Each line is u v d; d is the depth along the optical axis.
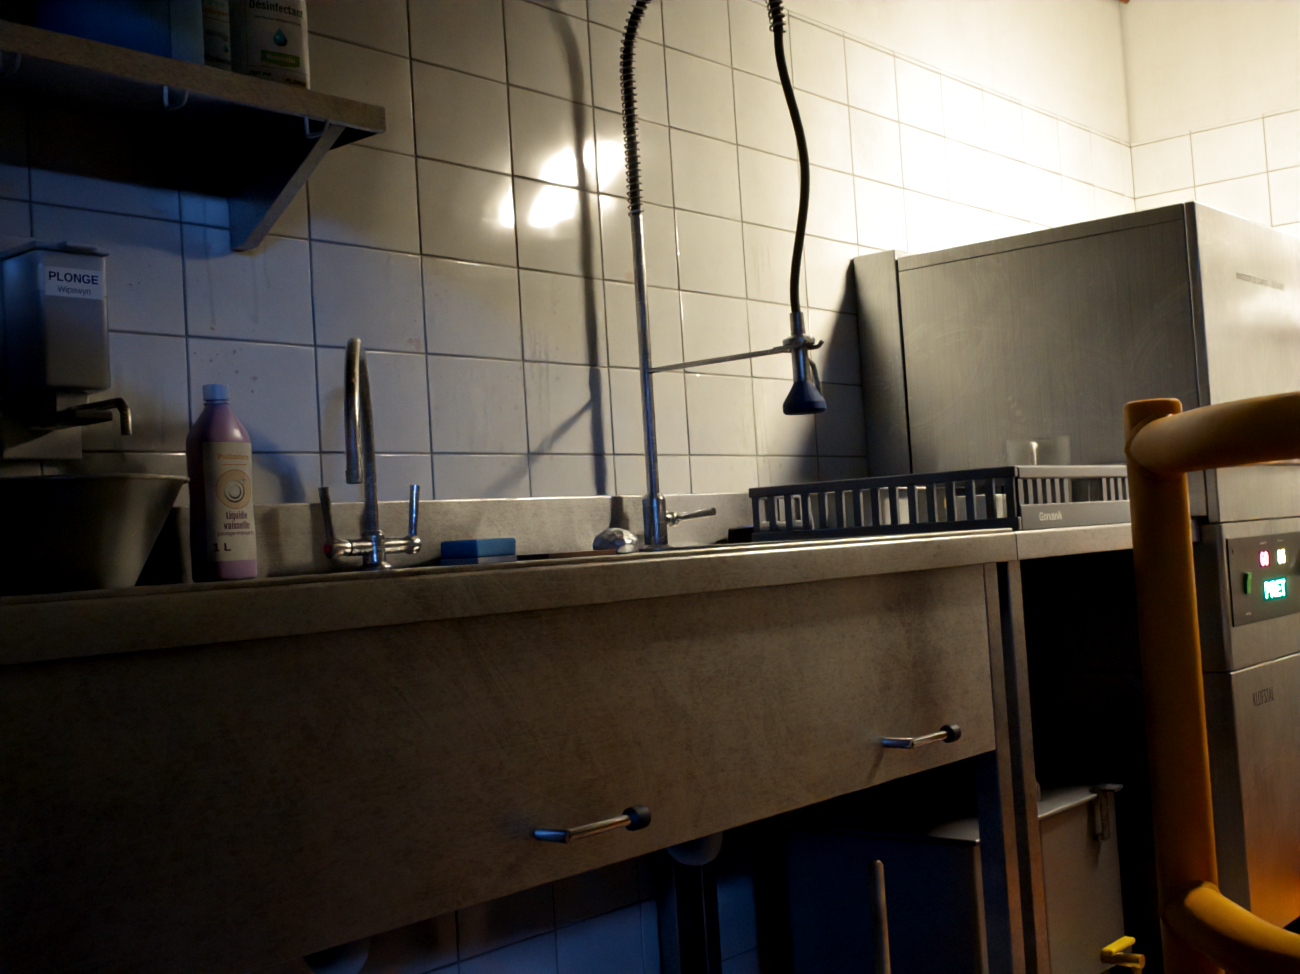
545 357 2.474
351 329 2.176
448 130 2.351
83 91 1.795
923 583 2.028
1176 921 2.019
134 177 1.931
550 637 1.486
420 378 2.267
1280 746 2.836
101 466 1.865
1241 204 4.177
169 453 1.939
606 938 2.476
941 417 3.058
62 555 1.218
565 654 1.500
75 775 1.105
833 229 3.157
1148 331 2.778
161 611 1.139
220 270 2.017
